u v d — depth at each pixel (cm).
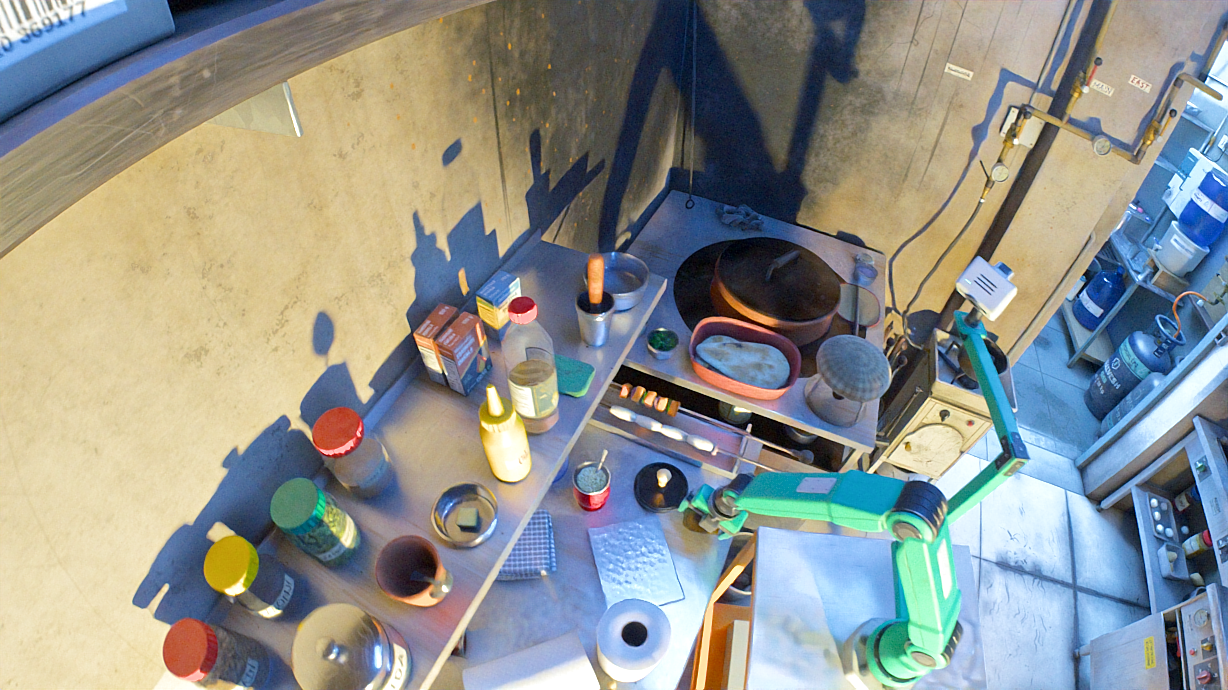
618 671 74.2
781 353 131.1
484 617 94.1
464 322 73.9
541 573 97.7
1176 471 155.4
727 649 143.5
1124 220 225.0
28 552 25.6
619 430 124.5
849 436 116.1
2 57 6.5
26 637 24.6
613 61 109.3
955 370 159.5
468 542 59.1
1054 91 106.0
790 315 130.3
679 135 176.7
